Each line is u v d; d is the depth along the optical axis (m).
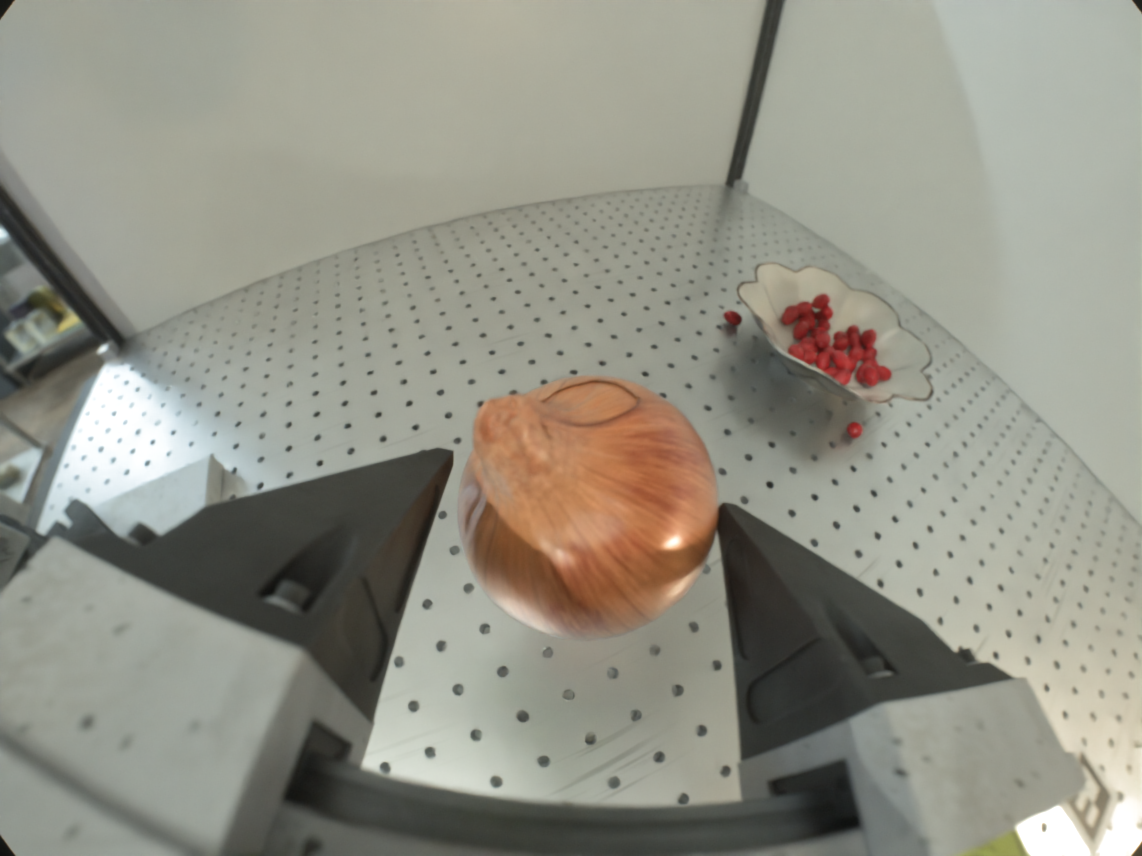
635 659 0.188
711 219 0.517
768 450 0.272
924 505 0.243
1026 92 0.206
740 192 0.610
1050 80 0.183
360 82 0.309
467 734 0.162
